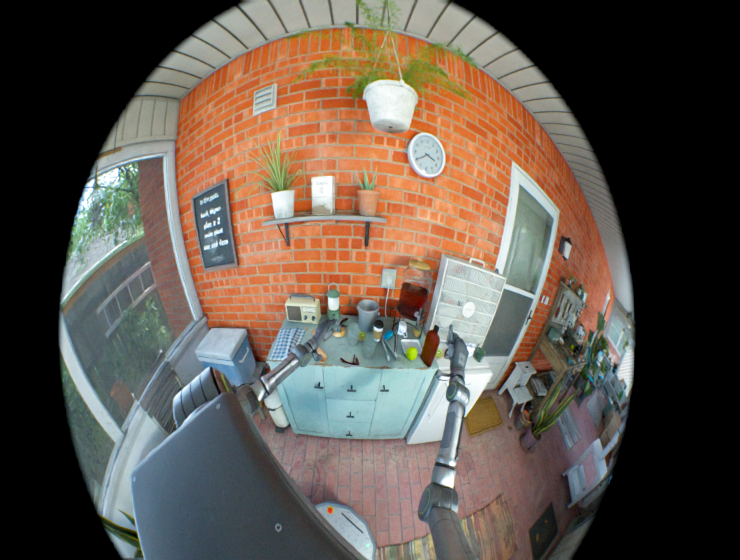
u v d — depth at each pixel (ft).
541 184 1.645
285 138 2.240
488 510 2.644
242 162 2.382
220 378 0.710
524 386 4.712
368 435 4.550
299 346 2.568
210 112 1.474
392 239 3.288
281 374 2.285
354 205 2.981
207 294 4.023
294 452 4.435
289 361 2.366
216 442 0.345
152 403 2.185
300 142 2.309
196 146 1.856
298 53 1.099
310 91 1.708
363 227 3.201
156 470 0.211
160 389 2.525
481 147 1.894
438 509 0.965
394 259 3.506
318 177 2.450
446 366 3.131
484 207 2.594
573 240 1.814
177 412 0.500
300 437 4.786
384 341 3.495
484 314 3.138
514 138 1.381
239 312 4.345
